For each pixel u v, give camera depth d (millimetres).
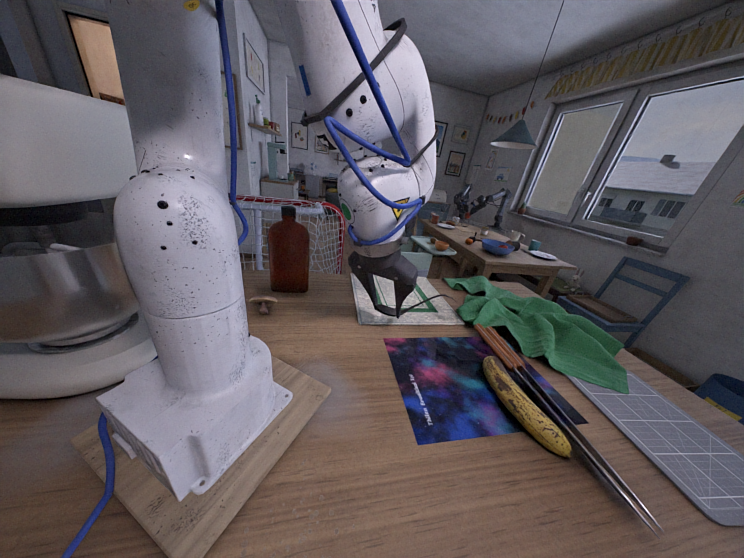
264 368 277
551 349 487
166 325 194
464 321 592
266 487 245
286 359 402
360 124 204
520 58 2531
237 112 2252
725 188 1499
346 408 337
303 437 294
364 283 417
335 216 5825
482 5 1868
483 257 1730
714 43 1512
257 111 2403
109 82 2449
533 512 258
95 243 388
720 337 1493
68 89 1998
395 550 218
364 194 238
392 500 250
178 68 216
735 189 1462
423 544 224
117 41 200
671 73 1787
